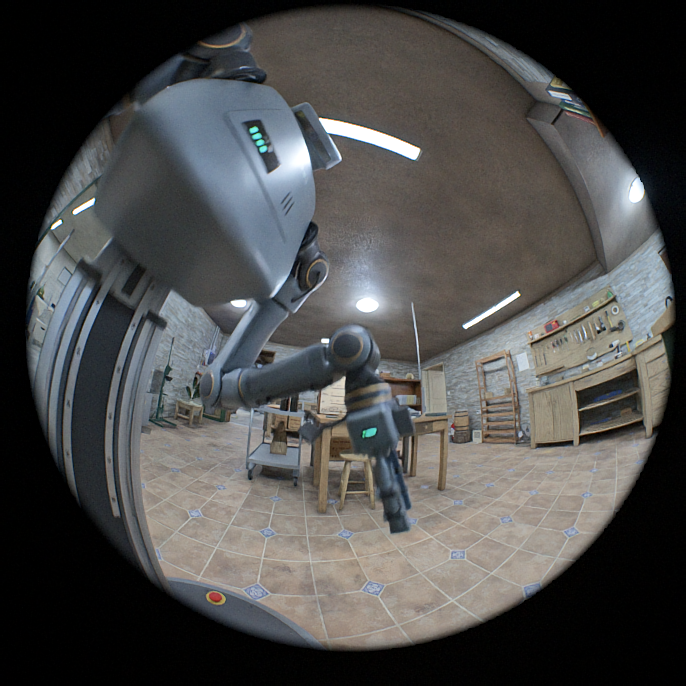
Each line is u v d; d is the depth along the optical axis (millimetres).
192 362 2692
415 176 948
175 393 2097
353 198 1177
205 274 140
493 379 2699
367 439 162
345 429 1102
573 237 813
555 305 1619
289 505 817
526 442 1521
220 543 266
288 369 245
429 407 4656
